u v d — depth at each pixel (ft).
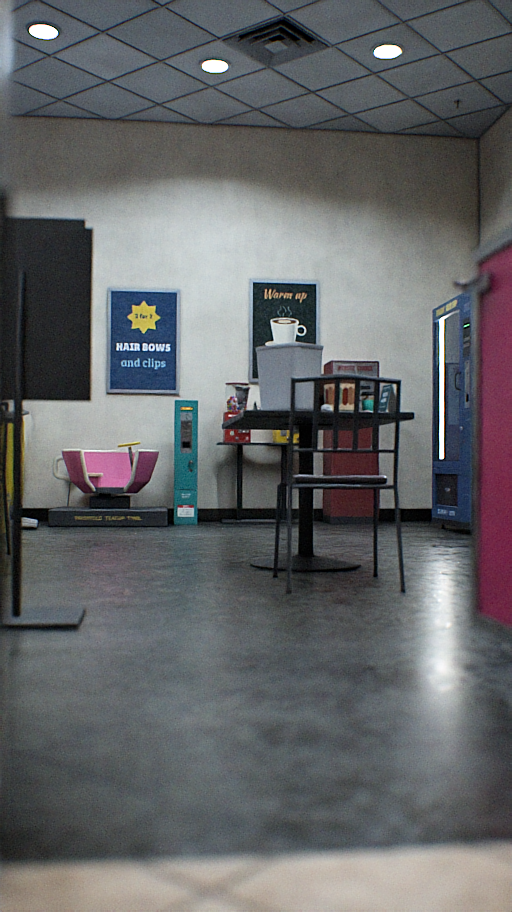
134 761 4.825
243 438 26.148
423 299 27.979
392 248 27.893
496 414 6.444
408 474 27.819
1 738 3.795
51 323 9.274
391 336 27.836
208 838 3.813
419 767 4.750
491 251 6.491
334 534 21.981
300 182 27.590
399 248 27.919
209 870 3.502
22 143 26.620
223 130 27.339
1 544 3.296
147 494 26.868
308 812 4.115
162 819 4.019
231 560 15.583
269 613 9.871
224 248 27.275
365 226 27.805
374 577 13.227
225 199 27.307
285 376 13.092
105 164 26.899
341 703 6.068
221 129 27.332
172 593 11.404
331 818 4.044
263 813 4.101
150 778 4.559
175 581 12.623
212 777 4.584
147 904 3.216
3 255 3.316
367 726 5.520
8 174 3.841
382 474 27.722
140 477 24.923
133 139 27.011
